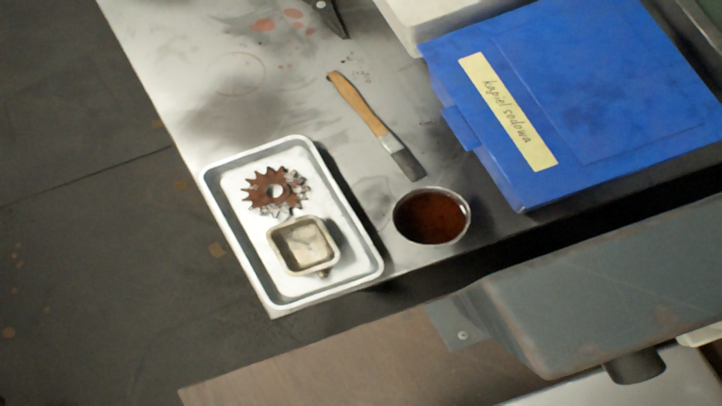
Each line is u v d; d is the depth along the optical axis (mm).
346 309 1642
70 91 1832
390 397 749
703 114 728
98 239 1737
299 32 938
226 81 933
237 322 1659
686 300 155
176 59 946
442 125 891
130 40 959
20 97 1842
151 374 1652
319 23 938
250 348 1643
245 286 1676
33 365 1684
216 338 1656
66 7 1887
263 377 766
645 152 725
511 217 857
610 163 726
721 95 865
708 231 158
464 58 766
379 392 751
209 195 869
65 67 1848
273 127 912
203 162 911
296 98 918
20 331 1705
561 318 157
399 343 760
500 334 208
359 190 883
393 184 880
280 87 923
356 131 900
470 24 853
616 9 760
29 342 1697
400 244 863
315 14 941
